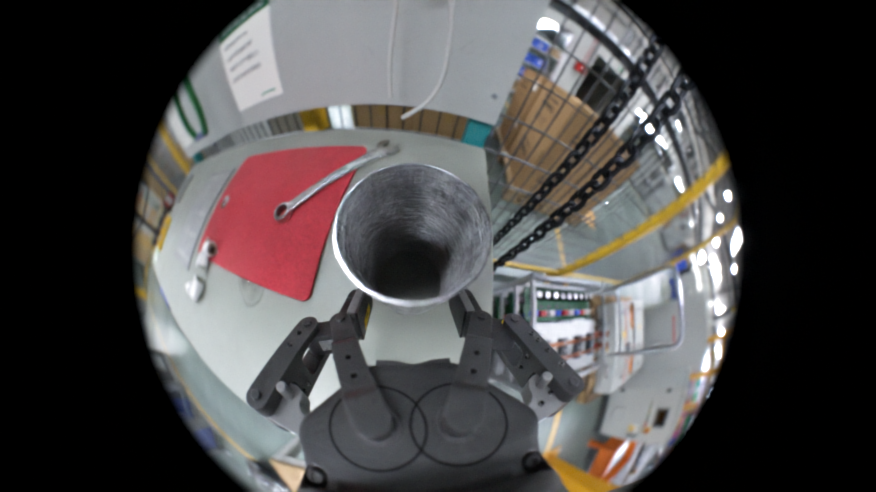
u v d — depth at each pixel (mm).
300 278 142
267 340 110
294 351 51
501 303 672
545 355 60
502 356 85
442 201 99
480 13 68
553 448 631
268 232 150
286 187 177
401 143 245
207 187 139
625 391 613
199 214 116
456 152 256
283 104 162
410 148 242
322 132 237
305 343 58
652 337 917
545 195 185
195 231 104
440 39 111
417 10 69
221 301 101
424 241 152
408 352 142
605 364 404
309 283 143
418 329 151
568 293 557
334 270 157
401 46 121
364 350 135
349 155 214
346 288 153
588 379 838
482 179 240
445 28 95
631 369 695
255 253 136
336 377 118
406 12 71
